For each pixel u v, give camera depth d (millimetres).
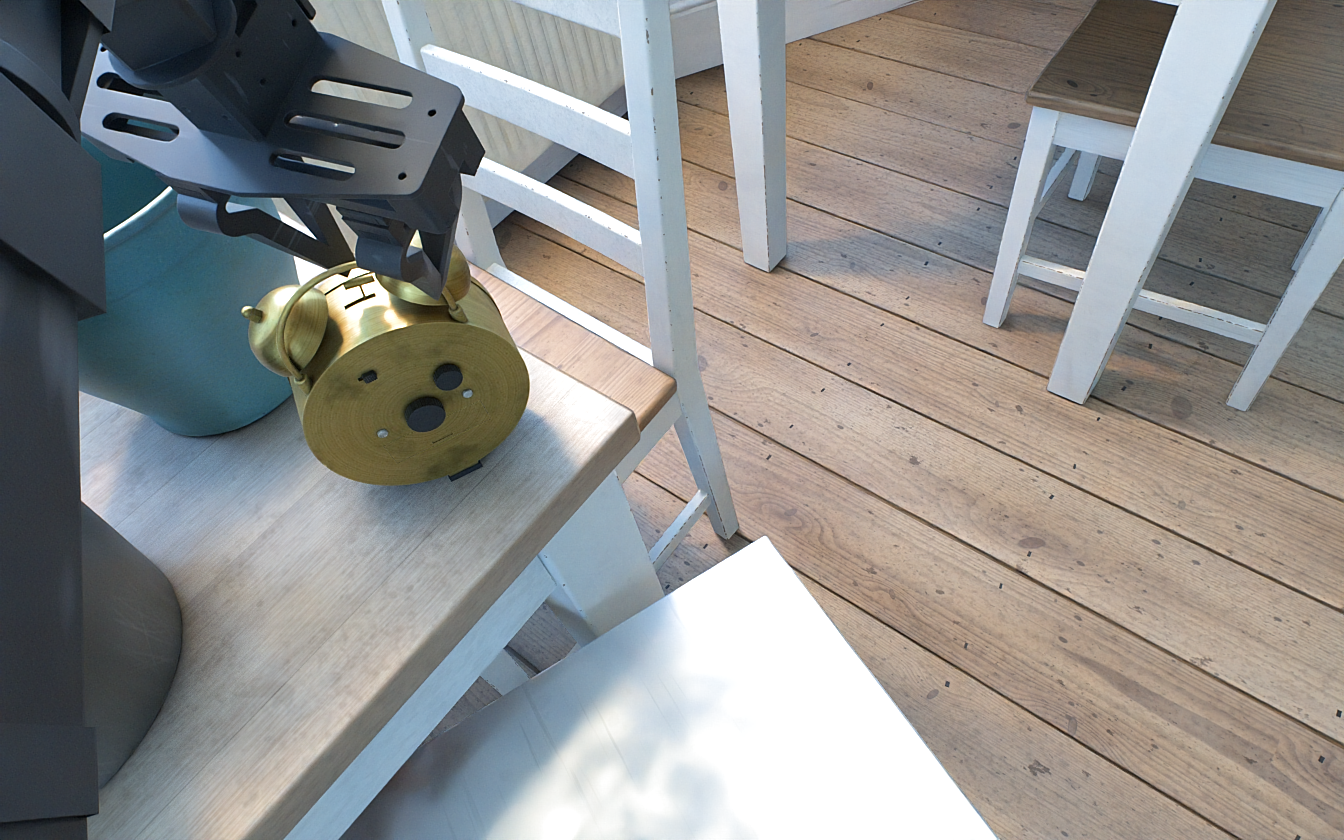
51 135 136
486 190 922
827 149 1756
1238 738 1002
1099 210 1529
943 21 1949
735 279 1570
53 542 111
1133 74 1035
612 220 813
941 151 1688
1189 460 1217
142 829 384
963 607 1144
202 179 264
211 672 425
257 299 458
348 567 449
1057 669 1079
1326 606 1080
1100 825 972
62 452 118
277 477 492
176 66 234
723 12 1168
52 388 121
